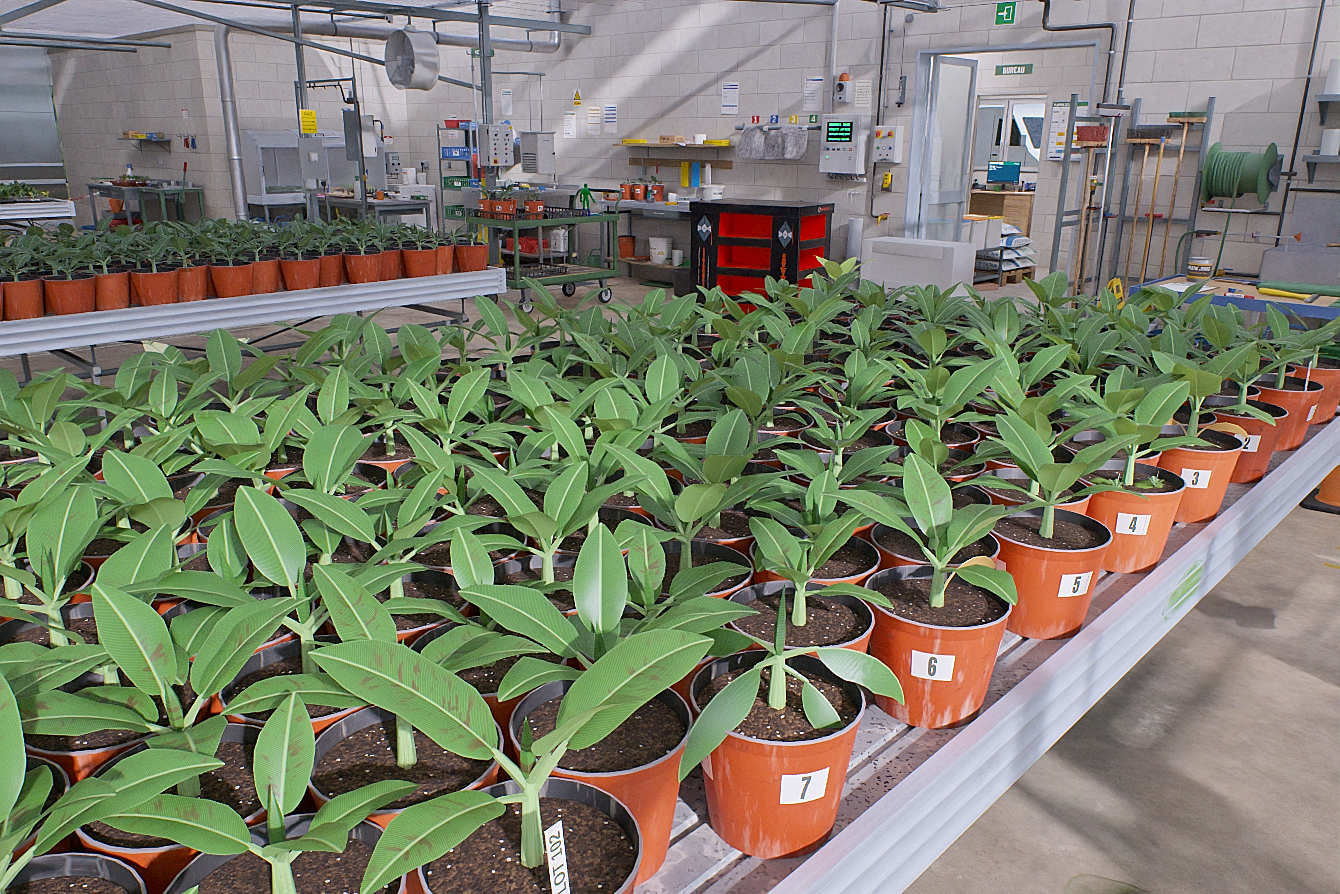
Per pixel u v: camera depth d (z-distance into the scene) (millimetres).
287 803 783
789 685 1108
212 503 1641
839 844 1036
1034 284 2951
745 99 9414
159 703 1066
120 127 13561
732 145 9640
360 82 12835
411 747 957
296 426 1689
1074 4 7185
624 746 999
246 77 11804
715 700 1003
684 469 1564
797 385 1878
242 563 1239
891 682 1071
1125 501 1694
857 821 1071
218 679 888
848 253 8809
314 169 8844
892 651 1267
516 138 11655
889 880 1120
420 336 2125
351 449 1454
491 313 2441
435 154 13137
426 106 13050
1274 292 4649
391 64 8993
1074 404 1960
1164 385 1787
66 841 906
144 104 12798
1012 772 1339
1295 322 6637
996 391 1895
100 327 4074
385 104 13149
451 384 2264
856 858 1045
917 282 7281
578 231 11432
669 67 9989
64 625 1232
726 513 1617
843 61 8598
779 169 9311
